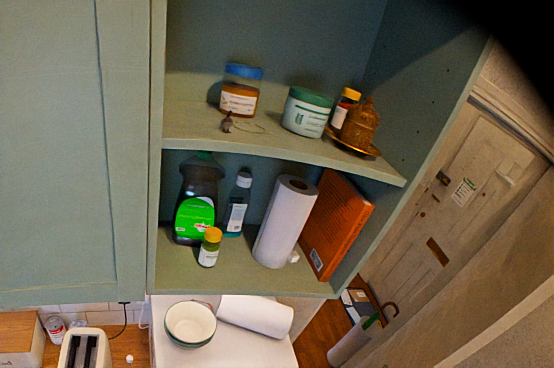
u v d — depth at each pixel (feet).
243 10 1.003
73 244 1.731
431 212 5.256
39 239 1.678
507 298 1.445
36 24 0.666
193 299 3.200
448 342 2.236
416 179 1.134
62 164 1.255
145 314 3.993
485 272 2.062
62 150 1.188
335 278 2.138
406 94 0.942
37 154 1.193
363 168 1.202
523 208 1.549
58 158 1.224
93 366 3.144
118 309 3.886
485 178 3.350
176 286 2.199
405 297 6.831
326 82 1.323
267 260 2.243
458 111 0.697
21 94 0.921
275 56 1.242
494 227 2.166
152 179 1.386
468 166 3.682
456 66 0.556
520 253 1.427
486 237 2.339
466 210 4.149
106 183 1.367
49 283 2.034
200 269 2.286
